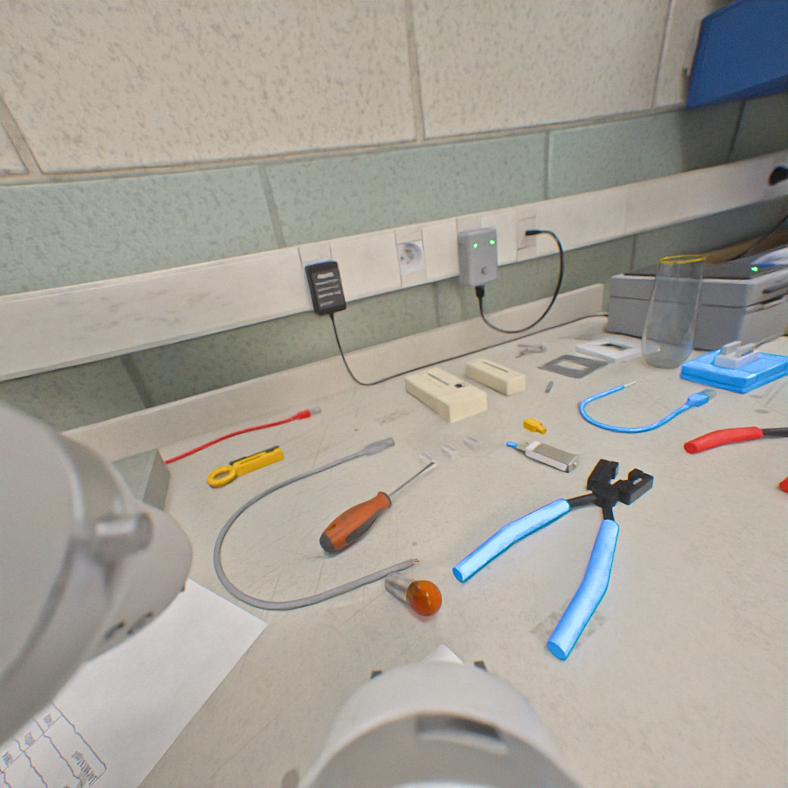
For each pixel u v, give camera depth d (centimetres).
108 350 48.3
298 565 32.8
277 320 60.6
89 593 8.3
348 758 7.8
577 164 72.3
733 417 42.1
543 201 70.1
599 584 25.6
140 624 11.8
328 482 43.0
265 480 45.4
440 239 60.6
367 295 59.3
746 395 45.6
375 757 7.4
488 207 68.2
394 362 68.8
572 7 62.5
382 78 55.1
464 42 57.8
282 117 52.0
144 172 48.6
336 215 58.7
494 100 62.3
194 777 21.0
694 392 48.0
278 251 52.3
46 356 46.1
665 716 20.2
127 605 10.3
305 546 34.7
